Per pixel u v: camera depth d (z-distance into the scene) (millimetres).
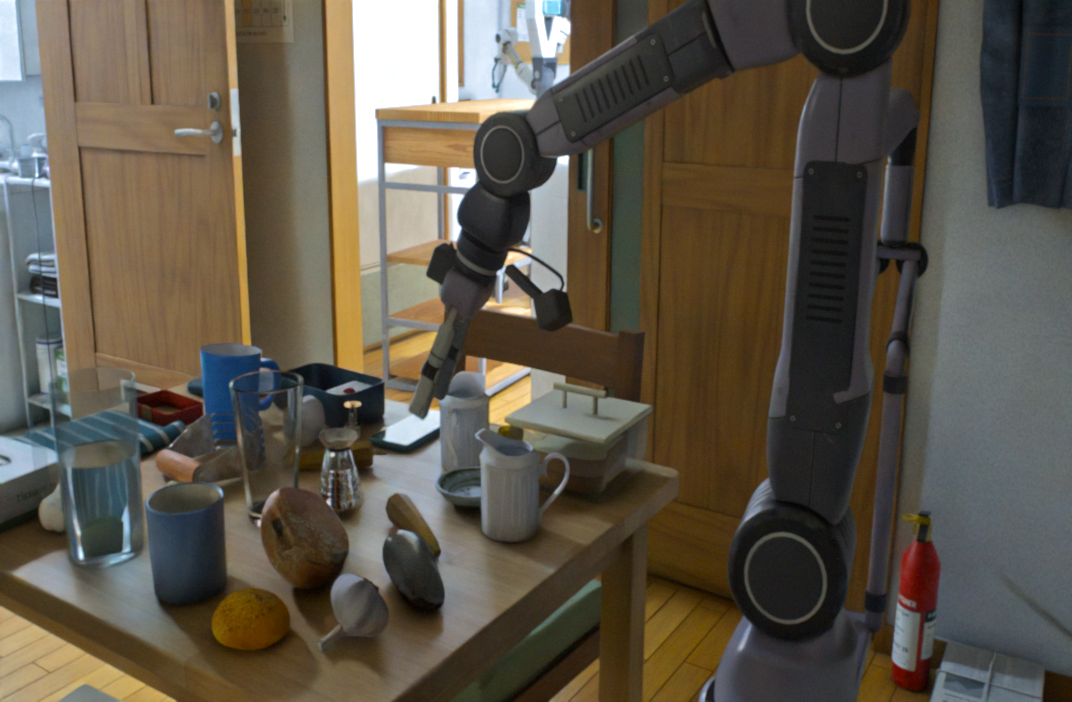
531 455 1218
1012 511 2253
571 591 1298
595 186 2697
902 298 1098
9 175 3959
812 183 743
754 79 2417
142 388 3367
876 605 1040
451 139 4031
